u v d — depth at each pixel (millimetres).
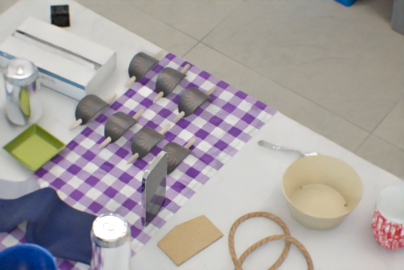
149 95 2123
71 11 2276
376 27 3373
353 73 3231
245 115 2100
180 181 1983
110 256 1752
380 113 3127
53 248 1854
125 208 1935
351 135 3064
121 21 3333
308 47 3296
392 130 3085
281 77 3204
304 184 1984
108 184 1970
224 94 2133
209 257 1875
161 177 1868
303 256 1885
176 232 1899
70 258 1840
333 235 1919
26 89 1976
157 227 1911
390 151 3031
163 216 1928
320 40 3319
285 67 3233
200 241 1889
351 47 3306
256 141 2058
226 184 1985
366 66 3254
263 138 2064
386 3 3452
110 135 2027
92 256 1783
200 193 1968
